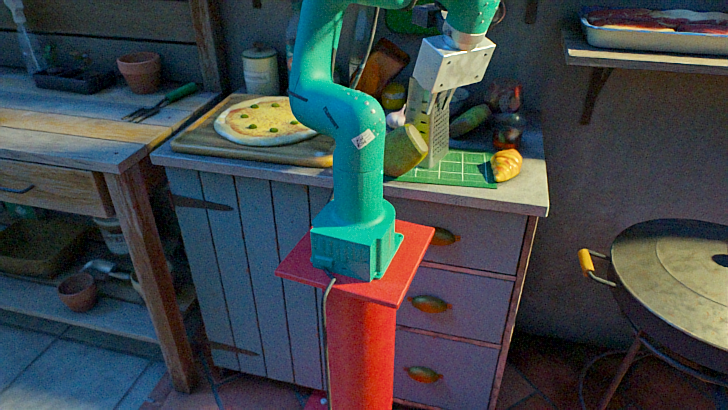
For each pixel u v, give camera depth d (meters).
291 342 1.434
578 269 1.622
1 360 1.724
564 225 1.551
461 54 0.899
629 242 1.168
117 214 1.240
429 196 1.025
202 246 1.319
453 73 0.926
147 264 1.313
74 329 1.844
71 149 1.204
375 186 0.773
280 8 1.421
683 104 1.280
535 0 1.237
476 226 1.089
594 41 1.029
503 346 1.256
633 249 1.139
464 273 1.169
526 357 1.728
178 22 1.494
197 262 1.357
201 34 1.451
